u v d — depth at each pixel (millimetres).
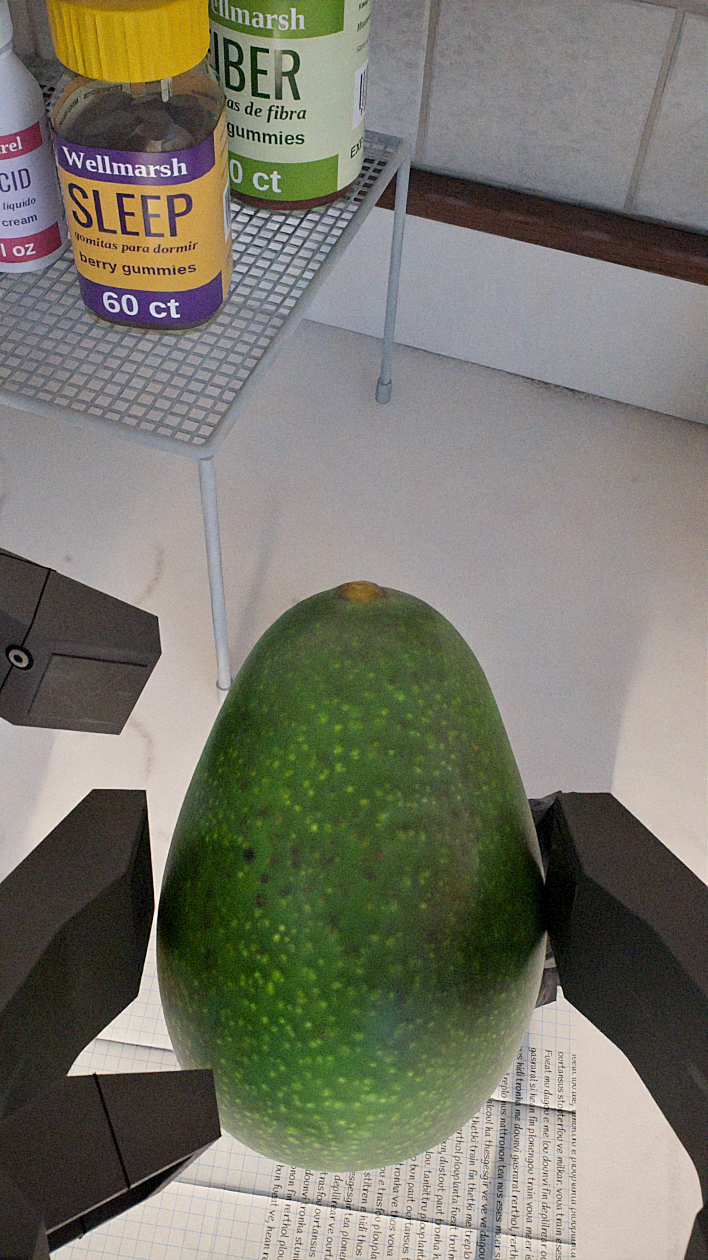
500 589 517
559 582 521
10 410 582
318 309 628
